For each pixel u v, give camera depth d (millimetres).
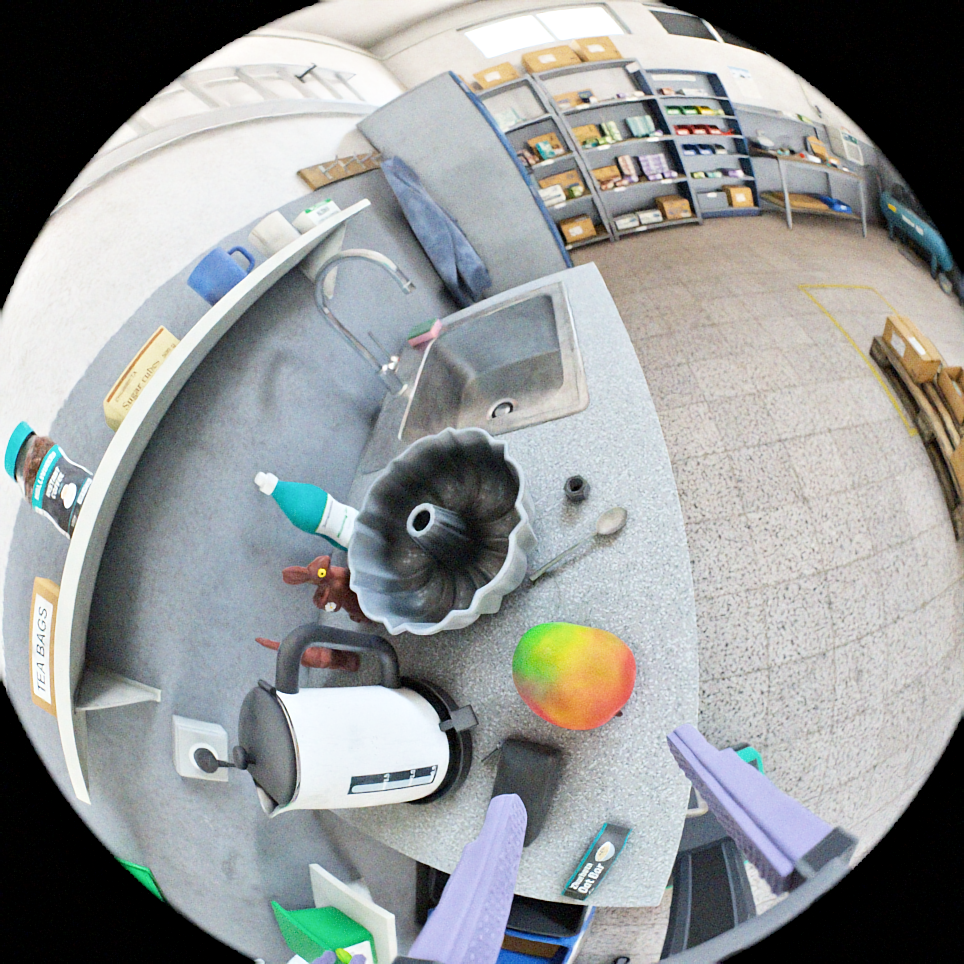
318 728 197
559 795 237
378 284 837
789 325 1188
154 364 215
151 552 283
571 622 334
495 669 346
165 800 128
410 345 885
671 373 1478
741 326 1367
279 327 530
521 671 260
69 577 91
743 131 926
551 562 370
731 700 747
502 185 1029
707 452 1208
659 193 2106
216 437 408
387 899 324
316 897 200
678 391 1412
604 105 1242
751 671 757
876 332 775
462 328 806
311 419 600
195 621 325
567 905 335
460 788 282
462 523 399
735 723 695
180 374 254
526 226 1216
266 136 349
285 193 486
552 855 194
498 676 340
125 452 167
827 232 1162
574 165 2038
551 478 436
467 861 57
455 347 860
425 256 1121
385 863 402
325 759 180
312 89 396
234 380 441
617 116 1394
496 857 57
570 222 2466
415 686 362
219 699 314
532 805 214
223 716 307
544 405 504
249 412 470
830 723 459
